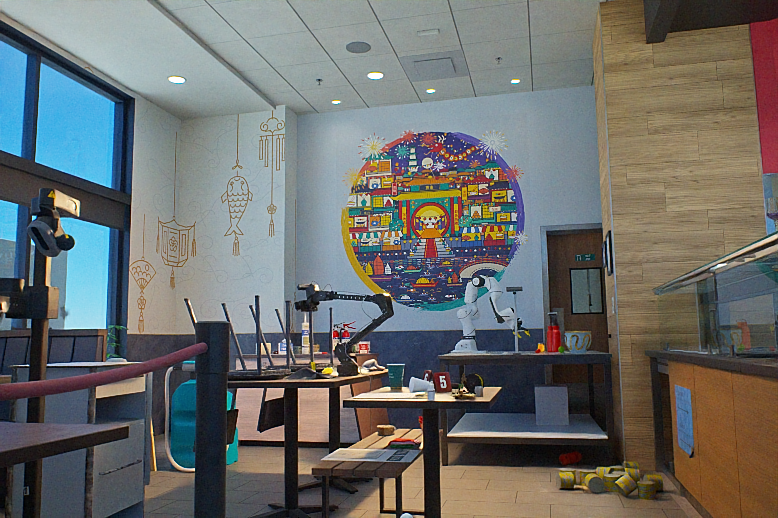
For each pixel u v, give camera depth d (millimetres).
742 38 4777
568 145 6727
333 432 4278
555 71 6372
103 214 6147
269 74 6350
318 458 5296
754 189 4644
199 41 5594
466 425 5442
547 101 6831
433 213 6991
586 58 6082
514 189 6810
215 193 7256
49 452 1346
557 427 5231
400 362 6884
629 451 4651
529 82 6640
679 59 4869
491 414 6210
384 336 6957
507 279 6724
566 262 6740
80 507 2649
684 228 4729
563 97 6795
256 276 7024
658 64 4902
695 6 4516
